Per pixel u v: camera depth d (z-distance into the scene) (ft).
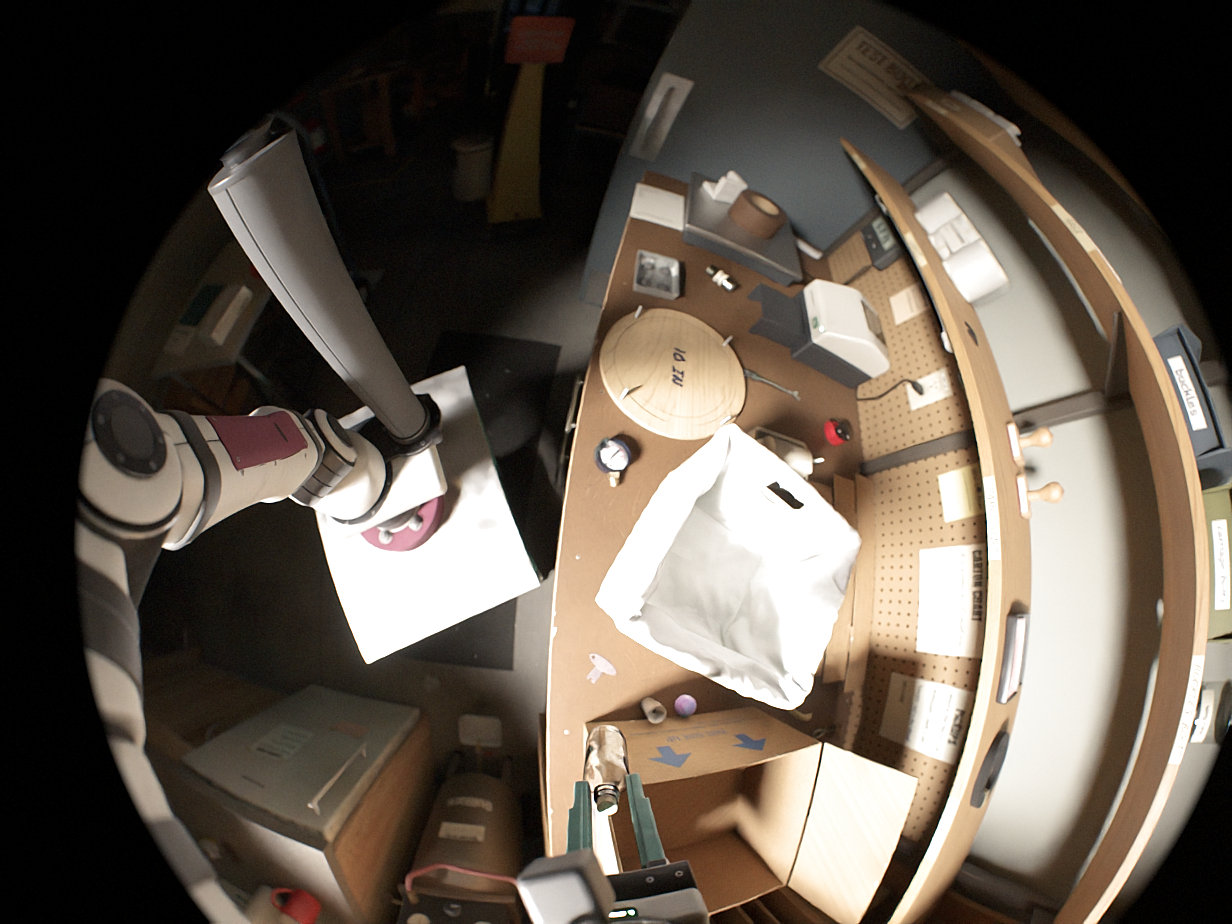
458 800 2.559
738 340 2.130
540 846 3.423
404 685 3.520
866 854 0.979
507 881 1.813
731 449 1.249
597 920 0.196
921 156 1.228
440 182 3.691
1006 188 0.636
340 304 0.416
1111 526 0.765
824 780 1.319
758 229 1.974
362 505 1.017
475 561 1.780
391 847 1.726
